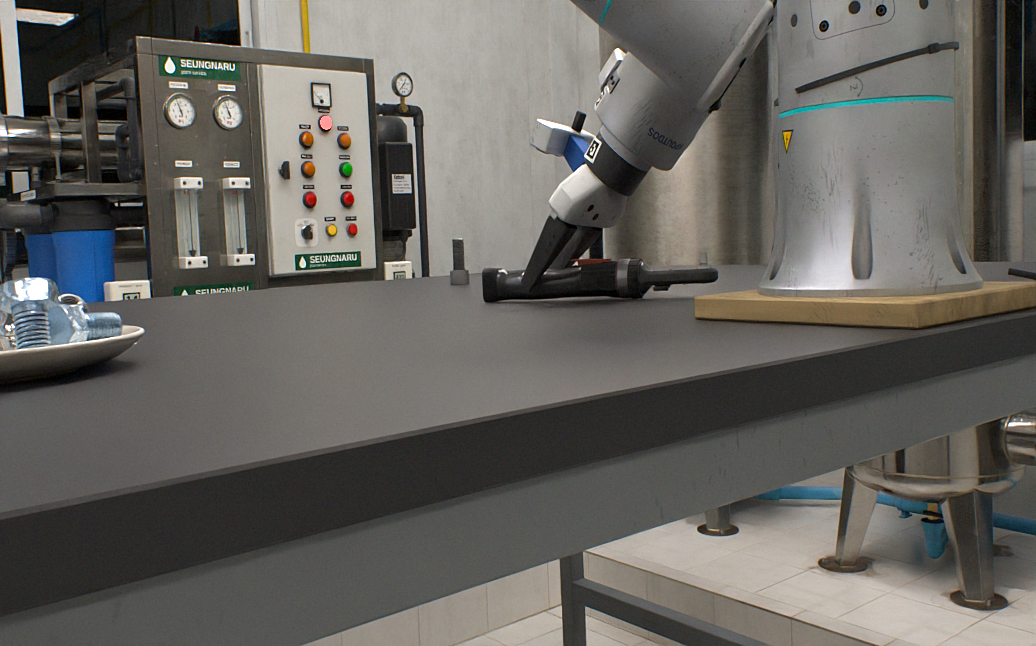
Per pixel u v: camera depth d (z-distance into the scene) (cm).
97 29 294.8
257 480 34.1
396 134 274.5
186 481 32.6
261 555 35.4
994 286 73.1
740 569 239.6
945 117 71.2
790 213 74.4
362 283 177.7
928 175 70.3
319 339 76.9
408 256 359.3
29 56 283.5
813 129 72.0
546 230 103.5
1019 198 216.1
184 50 220.3
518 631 251.2
